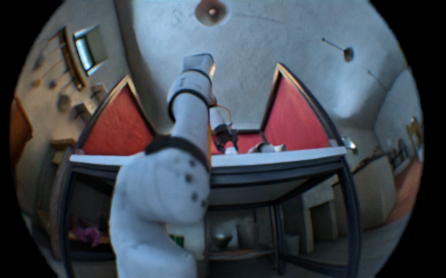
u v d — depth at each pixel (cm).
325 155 32.4
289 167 32.4
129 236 8.7
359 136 234.4
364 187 65.1
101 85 100.1
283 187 58.6
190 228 141.6
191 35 146.2
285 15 108.5
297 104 68.6
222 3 71.0
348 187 26.1
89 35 69.6
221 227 143.3
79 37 55.9
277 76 82.1
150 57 165.1
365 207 55.8
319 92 207.3
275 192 67.1
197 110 18.5
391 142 145.3
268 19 120.4
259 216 150.1
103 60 112.9
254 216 150.6
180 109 17.1
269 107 109.0
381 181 45.6
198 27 136.9
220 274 75.1
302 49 151.3
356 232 15.8
